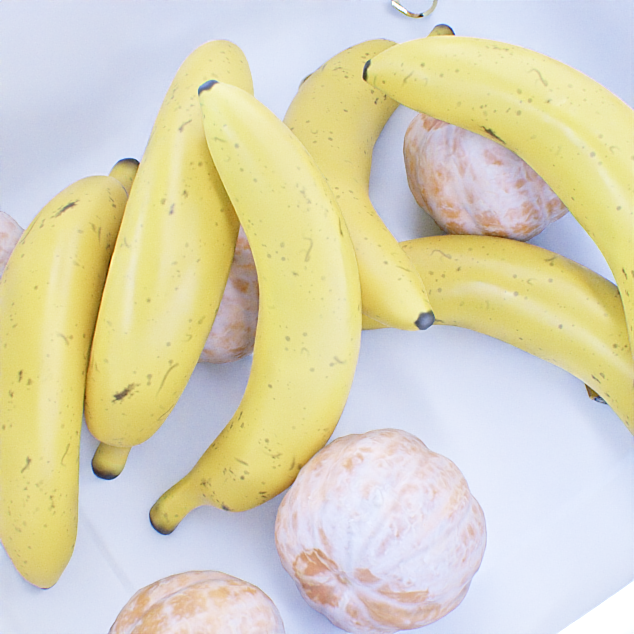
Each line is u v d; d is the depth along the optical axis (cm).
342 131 44.5
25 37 44.2
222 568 43.4
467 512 38.6
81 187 42.8
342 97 45.7
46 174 49.7
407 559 36.9
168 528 43.2
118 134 50.3
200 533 43.9
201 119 39.3
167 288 38.5
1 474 39.7
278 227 36.9
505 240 43.5
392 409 45.1
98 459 44.0
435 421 44.8
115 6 45.6
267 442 39.9
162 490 44.7
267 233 37.2
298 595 42.8
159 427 42.1
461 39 39.9
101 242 41.5
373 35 51.7
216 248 39.1
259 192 36.7
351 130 44.8
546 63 39.3
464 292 43.1
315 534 37.7
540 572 42.6
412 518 36.9
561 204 43.6
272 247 37.3
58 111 48.1
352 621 38.4
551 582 42.4
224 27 49.9
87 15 45.1
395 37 51.6
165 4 47.0
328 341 38.1
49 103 47.4
